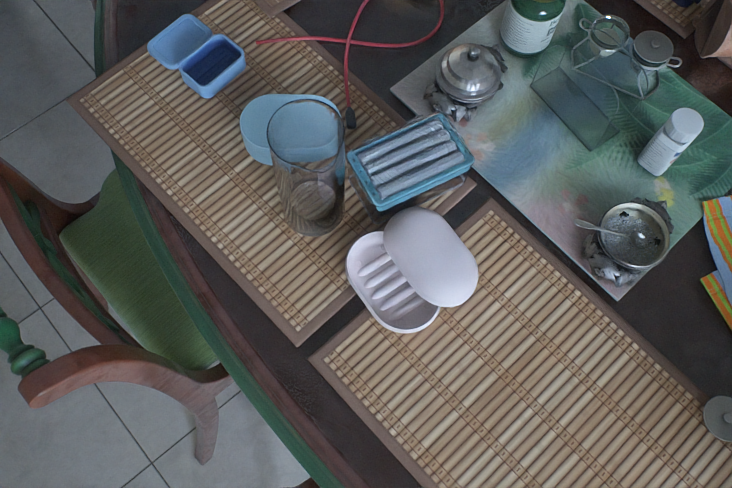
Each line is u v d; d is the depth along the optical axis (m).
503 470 0.737
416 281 0.771
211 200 0.848
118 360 0.757
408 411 0.758
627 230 0.829
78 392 1.509
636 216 0.834
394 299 0.797
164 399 1.507
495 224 0.845
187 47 0.925
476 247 0.833
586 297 0.812
